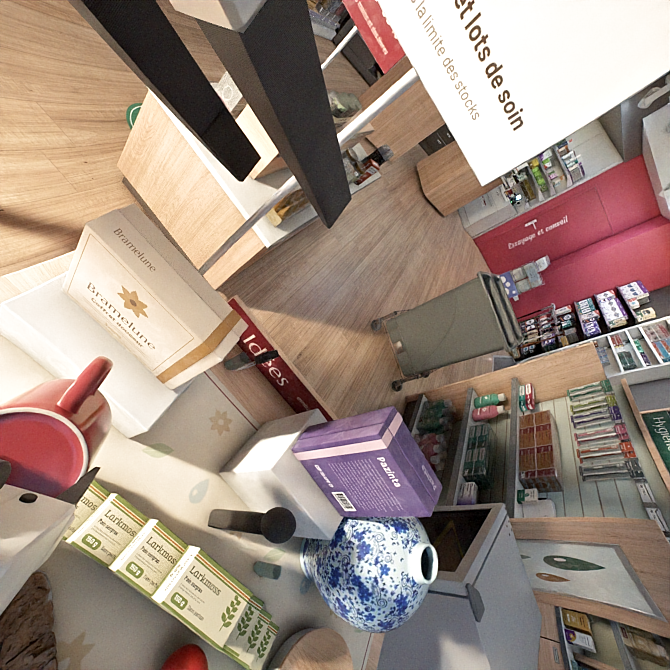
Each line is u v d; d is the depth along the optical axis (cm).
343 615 48.0
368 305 256.1
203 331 35.2
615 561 113.6
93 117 138.9
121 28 9.1
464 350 206.8
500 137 34.8
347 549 49.4
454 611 87.4
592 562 119.1
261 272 186.3
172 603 33.1
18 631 33.9
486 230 571.7
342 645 56.3
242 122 115.1
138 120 115.0
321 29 374.0
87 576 39.0
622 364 399.0
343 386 205.7
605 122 449.7
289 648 51.1
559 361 186.2
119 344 42.0
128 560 34.3
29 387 40.7
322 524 49.1
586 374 183.5
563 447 170.4
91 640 37.8
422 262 366.8
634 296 460.8
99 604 39.0
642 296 455.7
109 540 36.3
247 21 5.0
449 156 434.1
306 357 190.9
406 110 337.9
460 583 85.8
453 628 87.9
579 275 515.7
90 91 142.0
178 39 10.3
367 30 88.5
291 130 8.2
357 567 47.5
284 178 142.4
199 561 36.4
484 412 200.8
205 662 40.3
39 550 13.6
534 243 552.6
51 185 118.1
